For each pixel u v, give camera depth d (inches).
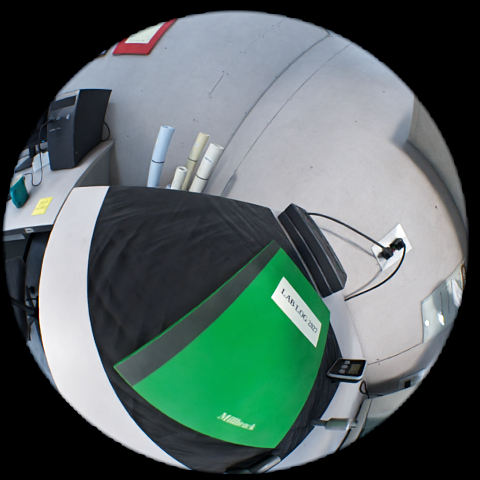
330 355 5.51
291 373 3.32
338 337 7.15
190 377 2.13
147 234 4.68
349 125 8.73
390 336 5.43
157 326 3.08
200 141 20.09
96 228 3.31
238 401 2.00
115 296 2.77
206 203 7.95
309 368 3.73
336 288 7.83
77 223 2.73
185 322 3.15
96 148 11.27
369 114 5.19
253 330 4.03
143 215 5.02
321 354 4.56
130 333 2.44
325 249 9.05
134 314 2.87
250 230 8.74
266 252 7.13
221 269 5.74
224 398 1.97
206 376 2.34
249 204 10.95
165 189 6.69
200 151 22.11
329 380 3.99
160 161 16.80
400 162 4.71
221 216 7.98
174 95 14.12
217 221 7.50
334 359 5.39
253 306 4.67
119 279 3.14
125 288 3.13
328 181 13.92
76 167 7.41
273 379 2.94
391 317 6.34
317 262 9.37
